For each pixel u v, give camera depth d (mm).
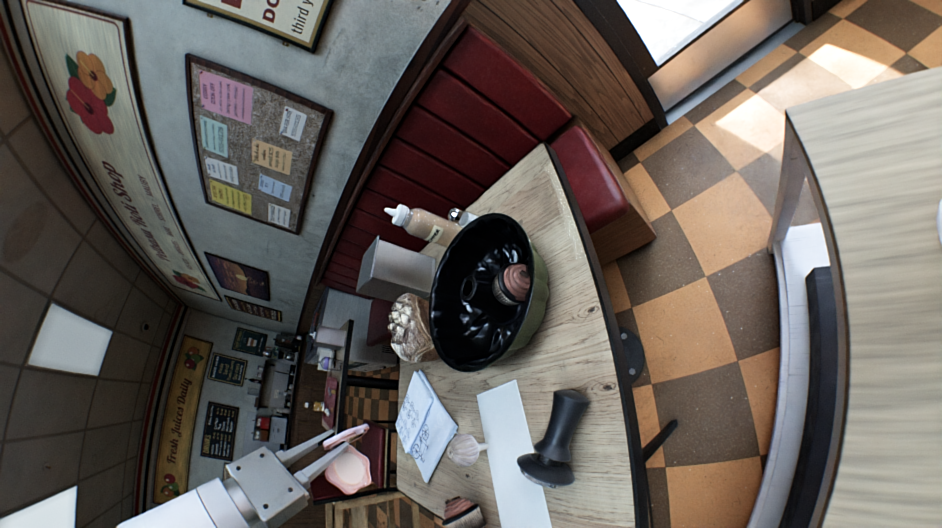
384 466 1194
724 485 380
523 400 326
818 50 310
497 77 700
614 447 205
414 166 1010
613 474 192
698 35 576
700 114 769
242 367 3307
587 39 647
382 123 931
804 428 232
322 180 1164
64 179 623
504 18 612
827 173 137
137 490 1251
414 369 604
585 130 844
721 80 682
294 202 1257
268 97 743
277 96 748
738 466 377
